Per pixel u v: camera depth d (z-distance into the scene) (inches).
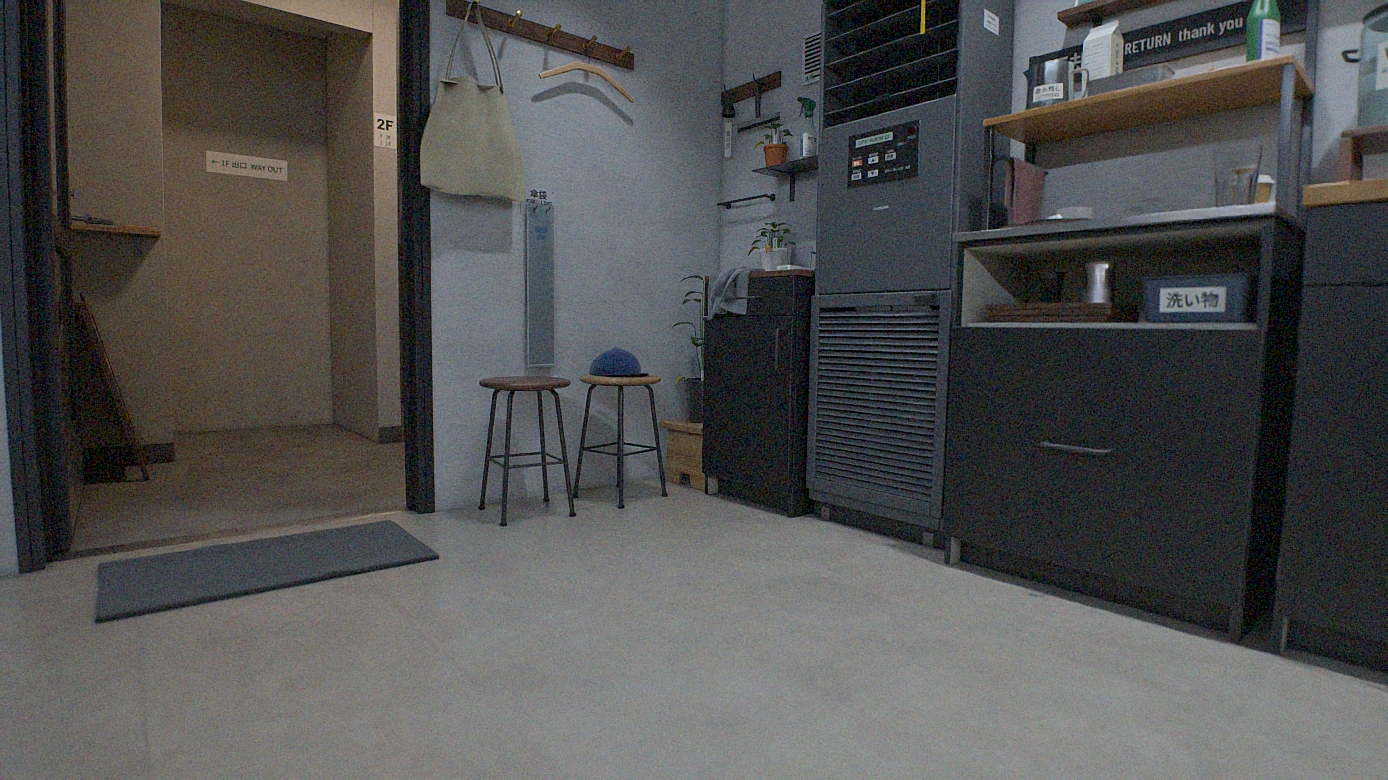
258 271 160.69
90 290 111.67
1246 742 40.14
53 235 69.90
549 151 97.89
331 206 166.77
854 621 58.09
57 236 74.66
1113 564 59.66
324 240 169.35
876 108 83.93
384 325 142.76
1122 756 39.02
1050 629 56.55
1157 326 57.85
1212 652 52.11
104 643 50.84
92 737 38.94
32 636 51.43
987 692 46.41
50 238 68.25
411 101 85.95
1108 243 63.60
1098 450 58.96
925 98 81.30
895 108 85.47
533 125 96.02
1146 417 57.26
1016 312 67.33
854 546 78.83
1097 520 60.56
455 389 91.69
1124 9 70.27
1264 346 51.46
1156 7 68.37
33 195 67.11
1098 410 60.16
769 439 92.13
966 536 70.27
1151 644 53.63
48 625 53.48
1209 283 55.17
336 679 46.85
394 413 145.36
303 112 164.09
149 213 116.04
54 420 69.51
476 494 94.63
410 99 86.21
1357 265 46.77
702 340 111.29
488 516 89.36
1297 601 50.11
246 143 157.04
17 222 62.74
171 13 145.79
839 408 86.36
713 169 117.70
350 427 160.93
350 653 50.73
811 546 78.68
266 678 46.65
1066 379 62.14
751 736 41.16
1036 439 64.44
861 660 51.06
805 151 99.31
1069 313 63.52
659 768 37.96
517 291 96.37
